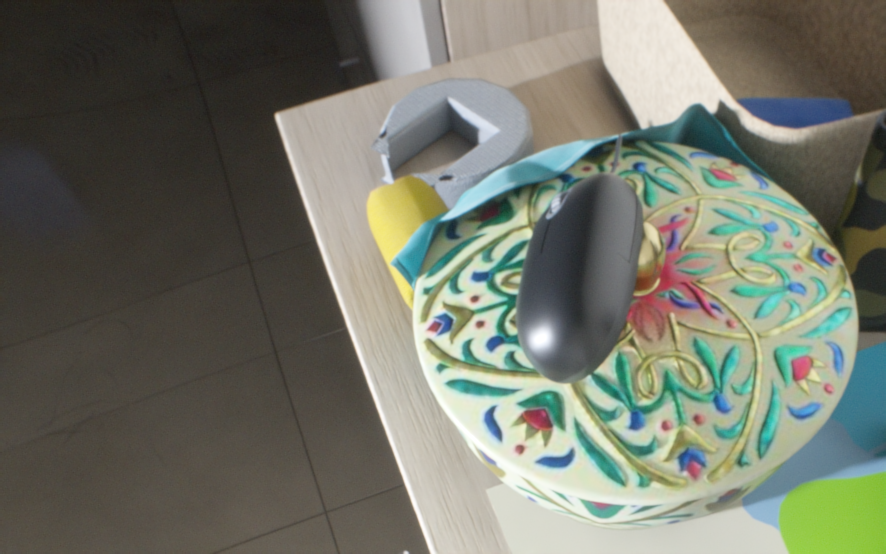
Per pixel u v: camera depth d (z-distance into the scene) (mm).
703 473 277
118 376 1365
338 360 1378
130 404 1343
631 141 342
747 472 279
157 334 1400
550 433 280
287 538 1248
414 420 390
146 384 1358
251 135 1596
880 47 419
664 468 277
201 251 1474
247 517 1262
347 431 1324
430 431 388
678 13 481
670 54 372
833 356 296
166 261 1465
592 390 282
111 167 1562
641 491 276
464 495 374
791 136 336
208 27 1729
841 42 447
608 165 329
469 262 309
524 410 283
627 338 288
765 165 353
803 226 321
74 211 1516
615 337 255
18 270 1458
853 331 303
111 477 1288
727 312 294
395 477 1291
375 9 710
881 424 390
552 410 281
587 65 491
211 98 1641
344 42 1164
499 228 314
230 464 1298
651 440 278
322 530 1254
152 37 1711
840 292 309
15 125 1597
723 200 319
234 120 1614
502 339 292
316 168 455
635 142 342
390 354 405
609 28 433
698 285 297
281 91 1649
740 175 332
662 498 276
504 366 289
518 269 303
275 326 1406
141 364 1375
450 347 296
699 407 281
